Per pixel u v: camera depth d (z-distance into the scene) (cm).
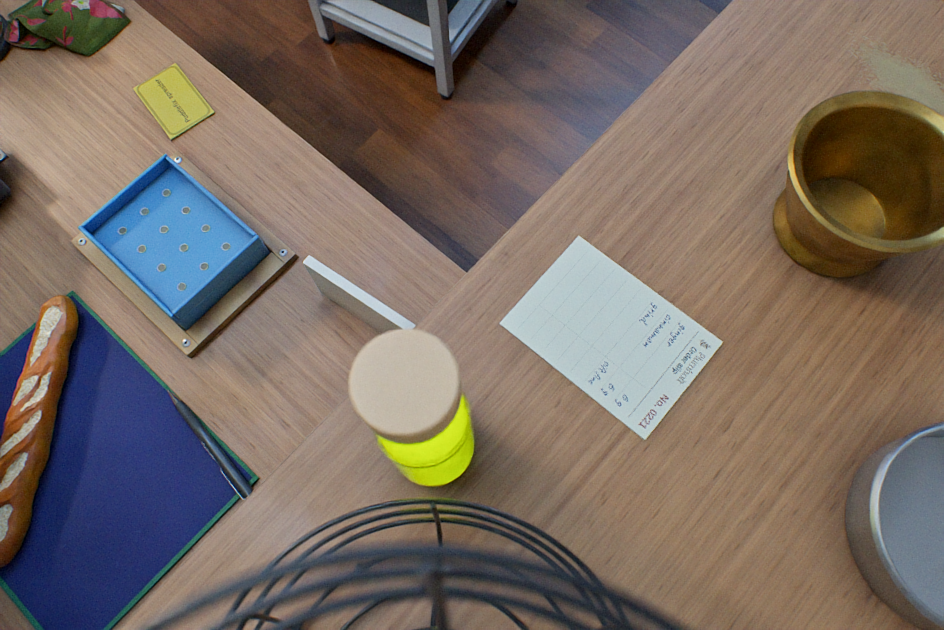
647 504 57.5
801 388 60.2
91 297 75.9
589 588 17.0
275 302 75.1
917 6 73.1
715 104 69.9
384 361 41.6
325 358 72.9
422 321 63.3
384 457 59.4
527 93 178.1
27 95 84.8
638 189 67.0
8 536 65.4
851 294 62.9
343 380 72.0
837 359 61.0
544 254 65.1
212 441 69.1
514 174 170.5
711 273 64.0
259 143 81.7
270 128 82.3
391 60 182.6
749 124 69.0
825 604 54.6
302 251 76.9
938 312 62.1
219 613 55.7
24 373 70.5
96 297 75.9
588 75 179.3
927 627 52.4
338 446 59.8
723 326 62.3
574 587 17.1
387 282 75.4
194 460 69.5
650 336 62.0
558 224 66.0
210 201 75.9
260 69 182.9
